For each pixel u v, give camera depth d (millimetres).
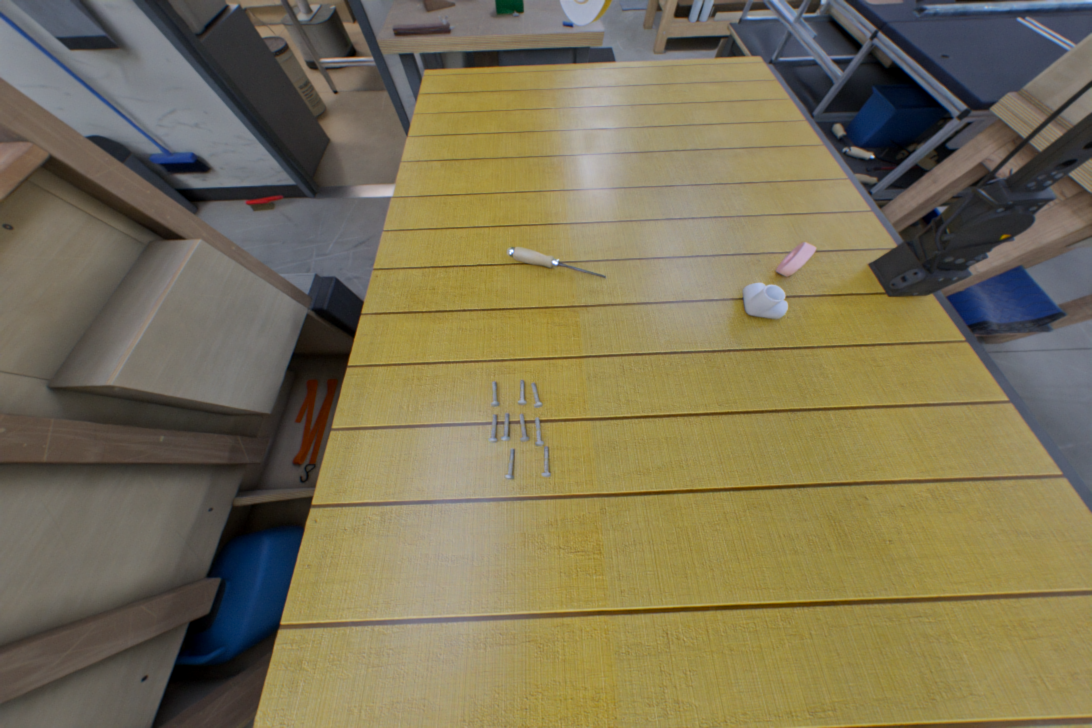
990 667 351
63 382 395
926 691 343
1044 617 369
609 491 437
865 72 1537
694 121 831
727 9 2539
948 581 386
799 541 407
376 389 510
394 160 2120
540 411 489
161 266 479
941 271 516
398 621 378
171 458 496
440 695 348
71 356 412
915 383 499
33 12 1113
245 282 577
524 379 514
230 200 1966
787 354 525
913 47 982
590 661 359
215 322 521
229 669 748
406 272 618
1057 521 412
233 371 549
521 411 490
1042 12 1068
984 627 366
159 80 1364
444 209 697
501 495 437
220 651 641
